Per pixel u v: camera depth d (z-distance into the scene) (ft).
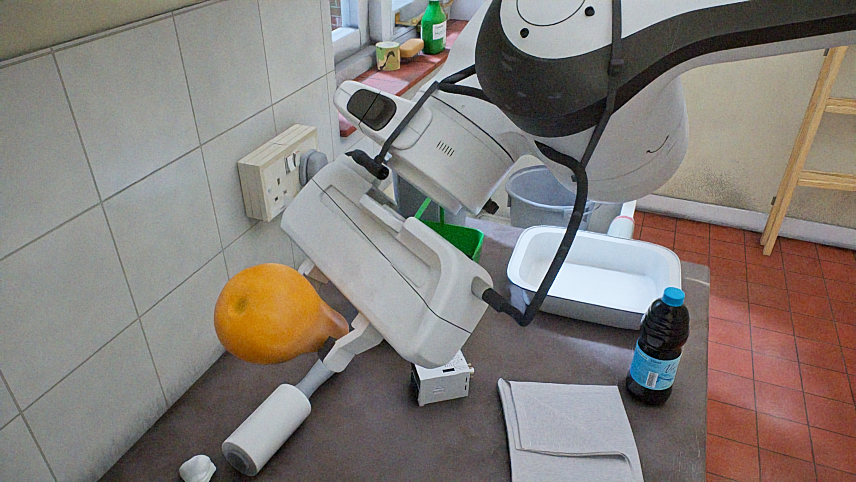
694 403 2.632
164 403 2.549
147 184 2.214
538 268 3.452
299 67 2.968
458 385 2.605
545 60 0.940
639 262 3.387
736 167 9.214
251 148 2.745
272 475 2.313
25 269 1.834
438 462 2.368
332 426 2.511
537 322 3.074
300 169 2.920
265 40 2.679
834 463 5.948
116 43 1.969
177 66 2.232
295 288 1.268
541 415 2.507
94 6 1.889
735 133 8.976
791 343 7.395
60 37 1.806
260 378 2.735
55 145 1.842
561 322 3.075
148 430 2.487
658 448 2.432
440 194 1.378
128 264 2.208
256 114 2.728
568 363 2.830
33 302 1.881
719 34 0.884
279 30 2.758
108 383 2.236
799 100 8.451
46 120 1.798
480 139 1.330
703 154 9.297
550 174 5.506
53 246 1.906
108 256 2.116
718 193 9.511
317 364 2.650
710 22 0.886
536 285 3.317
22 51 1.709
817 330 7.599
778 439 6.185
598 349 2.911
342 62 4.214
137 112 2.105
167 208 2.333
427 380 2.537
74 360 2.072
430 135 1.330
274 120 2.865
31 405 1.950
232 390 2.673
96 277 2.086
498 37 0.990
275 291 1.242
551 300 3.046
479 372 2.777
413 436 2.472
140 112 2.117
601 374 2.773
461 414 2.570
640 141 1.106
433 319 1.210
